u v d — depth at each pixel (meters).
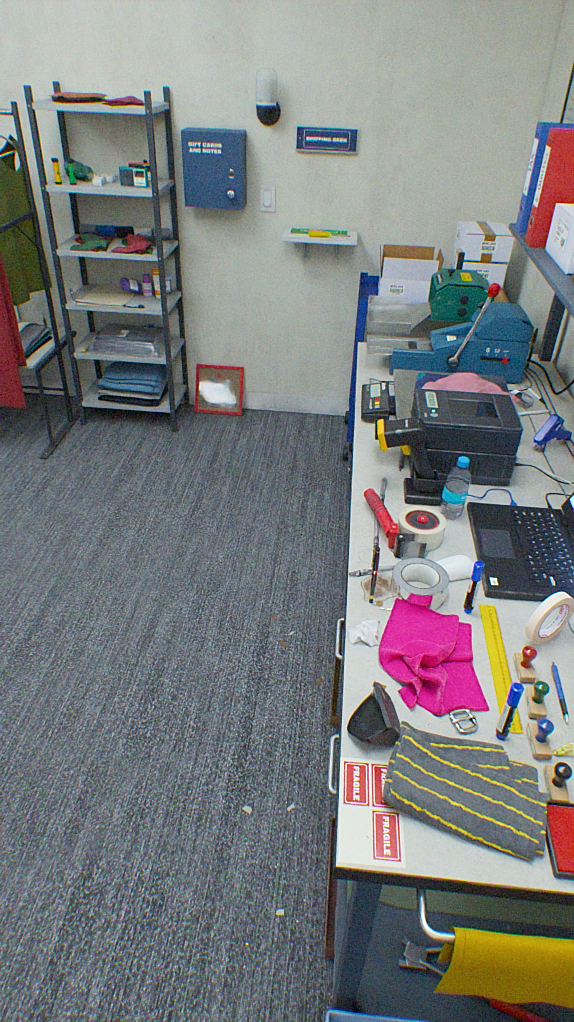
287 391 3.873
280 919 1.674
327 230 3.321
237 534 2.955
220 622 2.510
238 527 2.997
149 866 1.770
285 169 3.199
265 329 3.669
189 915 1.675
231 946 1.621
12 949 1.600
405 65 2.916
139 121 3.140
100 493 3.180
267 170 3.209
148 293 3.457
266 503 3.157
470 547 1.538
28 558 2.775
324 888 1.739
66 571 2.717
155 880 1.741
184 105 3.085
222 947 1.619
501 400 1.775
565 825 0.982
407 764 1.030
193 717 2.159
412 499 1.661
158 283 3.385
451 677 1.219
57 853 1.790
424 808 0.981
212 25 2.899
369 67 2.933
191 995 1.536
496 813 0.978
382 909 1.494
